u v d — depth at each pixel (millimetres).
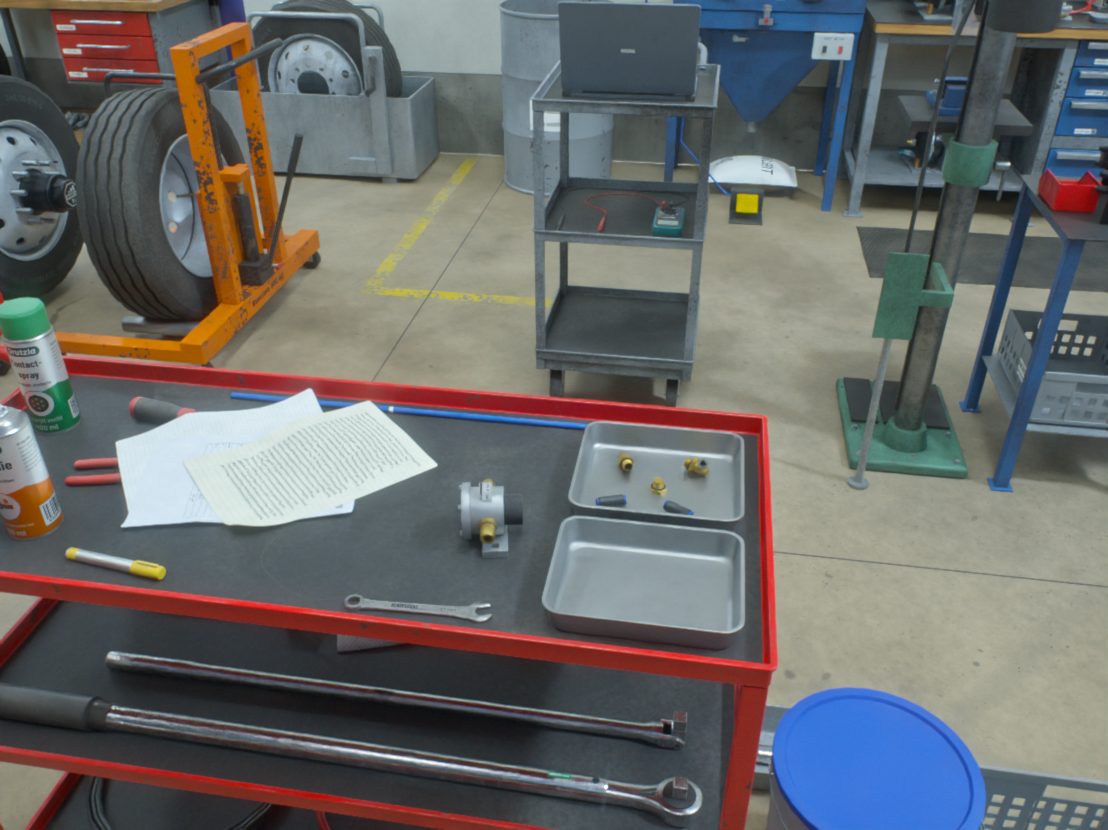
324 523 1247
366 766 1312
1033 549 2545
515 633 1079
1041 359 2539
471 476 1335
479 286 3973
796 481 2806
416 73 5322
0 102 3434
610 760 1337
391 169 5003
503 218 4642
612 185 3206
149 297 3321
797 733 1587
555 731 1380
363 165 5008
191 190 3737
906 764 1535
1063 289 2430
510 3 4803
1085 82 4178
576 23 2571
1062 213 2492
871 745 1566
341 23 4782
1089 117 4250
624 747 1356
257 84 3447
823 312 3758
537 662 1492
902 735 1583
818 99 5041
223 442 1394
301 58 4887
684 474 1333
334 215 4682
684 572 1161
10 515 1195
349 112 4915
